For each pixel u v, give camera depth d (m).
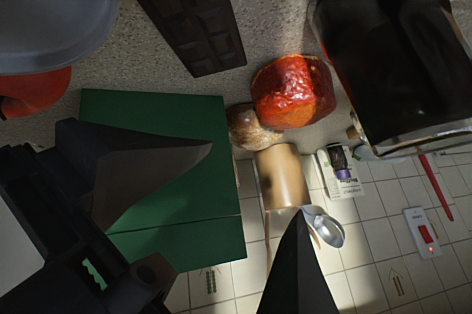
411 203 0.858
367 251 0.742
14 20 0.106
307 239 0.110
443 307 0.727
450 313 0.725
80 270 0.091
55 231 0.092
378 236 0.772
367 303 0.677
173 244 0.239
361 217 0.785
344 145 0.779
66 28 0.114
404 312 0.692
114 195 0.111
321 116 0.281
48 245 0.088
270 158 0.622
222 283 0.609
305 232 0.114
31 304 0.057
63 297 0.058
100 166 0.092
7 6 0.099
